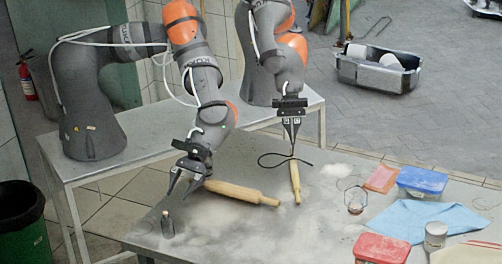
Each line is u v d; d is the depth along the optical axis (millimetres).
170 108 3269
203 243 2556
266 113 3249
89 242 3875
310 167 2910
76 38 2777
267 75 3235
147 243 2551
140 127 3148
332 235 2598
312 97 3360
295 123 2792
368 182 2820
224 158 2949
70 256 3439
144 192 4210
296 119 2789
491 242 2402
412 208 2714
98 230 3950
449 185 2833
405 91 5033
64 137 2977
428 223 2519
